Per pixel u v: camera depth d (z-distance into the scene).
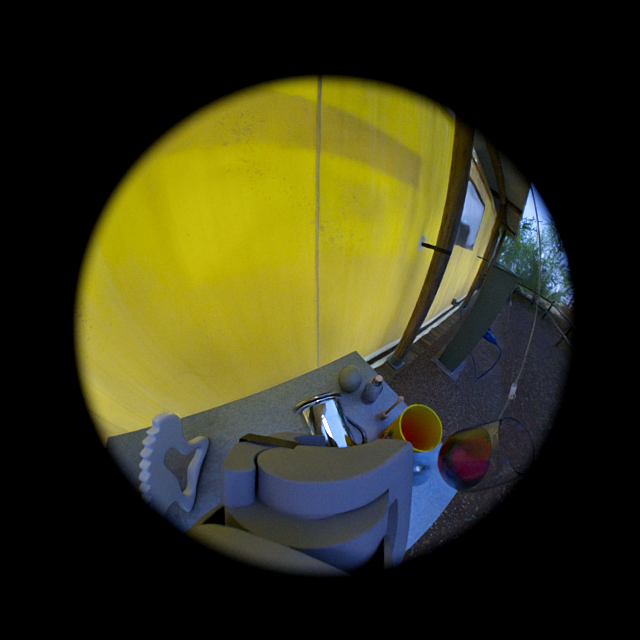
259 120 0.175
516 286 3.667
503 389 0.948
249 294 0.488
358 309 0.854
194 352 0.479
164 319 0.353
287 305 0.596
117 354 0.272
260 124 0.184
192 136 0.130
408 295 1.082
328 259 0.568
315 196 0.394
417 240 0.764
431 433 0.187
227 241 0.355
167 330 0.376
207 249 0.336
